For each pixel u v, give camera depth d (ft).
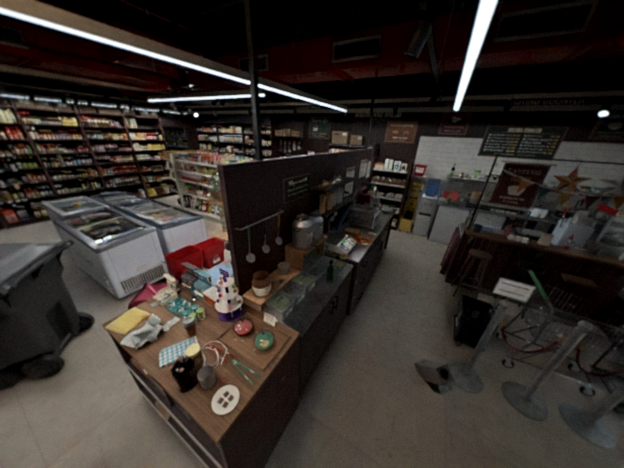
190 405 3.443
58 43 10.132
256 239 5.666
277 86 7.884
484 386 6.715
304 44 9.400
